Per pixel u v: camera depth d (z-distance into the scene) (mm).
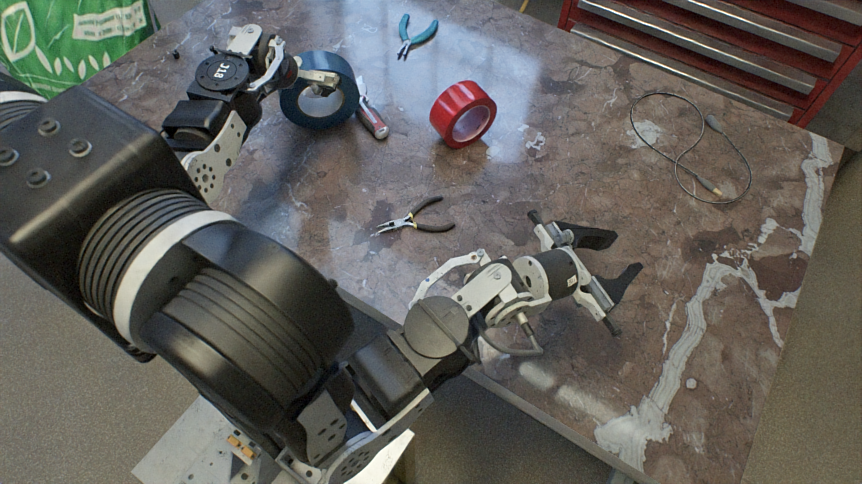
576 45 1207
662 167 1030
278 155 1010
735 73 1409
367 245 915
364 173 995
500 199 976
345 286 873
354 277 882
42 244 331
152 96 1077
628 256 923
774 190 1011
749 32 1321
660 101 1124
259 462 861
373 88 1112
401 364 541
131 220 356
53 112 375
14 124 368
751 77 1395
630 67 1176
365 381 537
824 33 1239
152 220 355
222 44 1165
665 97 1131
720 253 934
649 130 1080
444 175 1000
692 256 928
